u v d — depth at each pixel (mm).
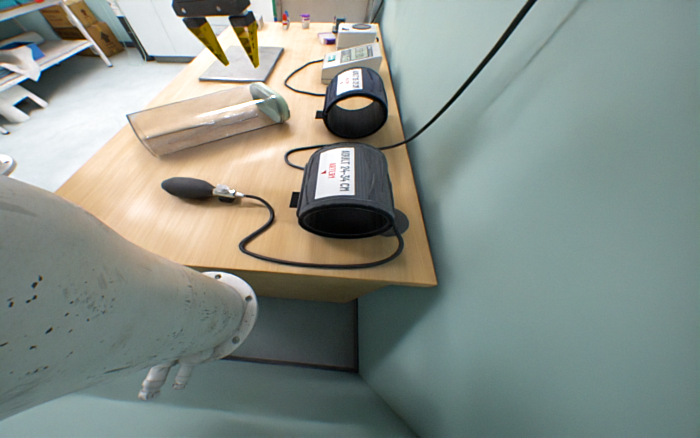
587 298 156
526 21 233
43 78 2295
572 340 162
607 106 157
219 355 249
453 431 274
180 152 477
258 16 963
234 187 415
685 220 118
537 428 179
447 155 355
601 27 166
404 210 379
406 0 675
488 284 245
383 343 551
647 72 139
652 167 132
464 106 324
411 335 410
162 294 121
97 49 2285
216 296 199
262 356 841
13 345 55
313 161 324
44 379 69
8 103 1731
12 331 54
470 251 279
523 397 193
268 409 403
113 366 103
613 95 154
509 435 202
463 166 311
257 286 641
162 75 2311
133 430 299
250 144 491
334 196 256
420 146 461
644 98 139
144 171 443
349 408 441
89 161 462
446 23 406
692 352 112
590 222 159
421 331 376
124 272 93
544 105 203
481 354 244
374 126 473
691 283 114
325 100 458
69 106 1953
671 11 131
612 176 150
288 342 867
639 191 137
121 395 408
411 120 527
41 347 62
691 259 115
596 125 162
